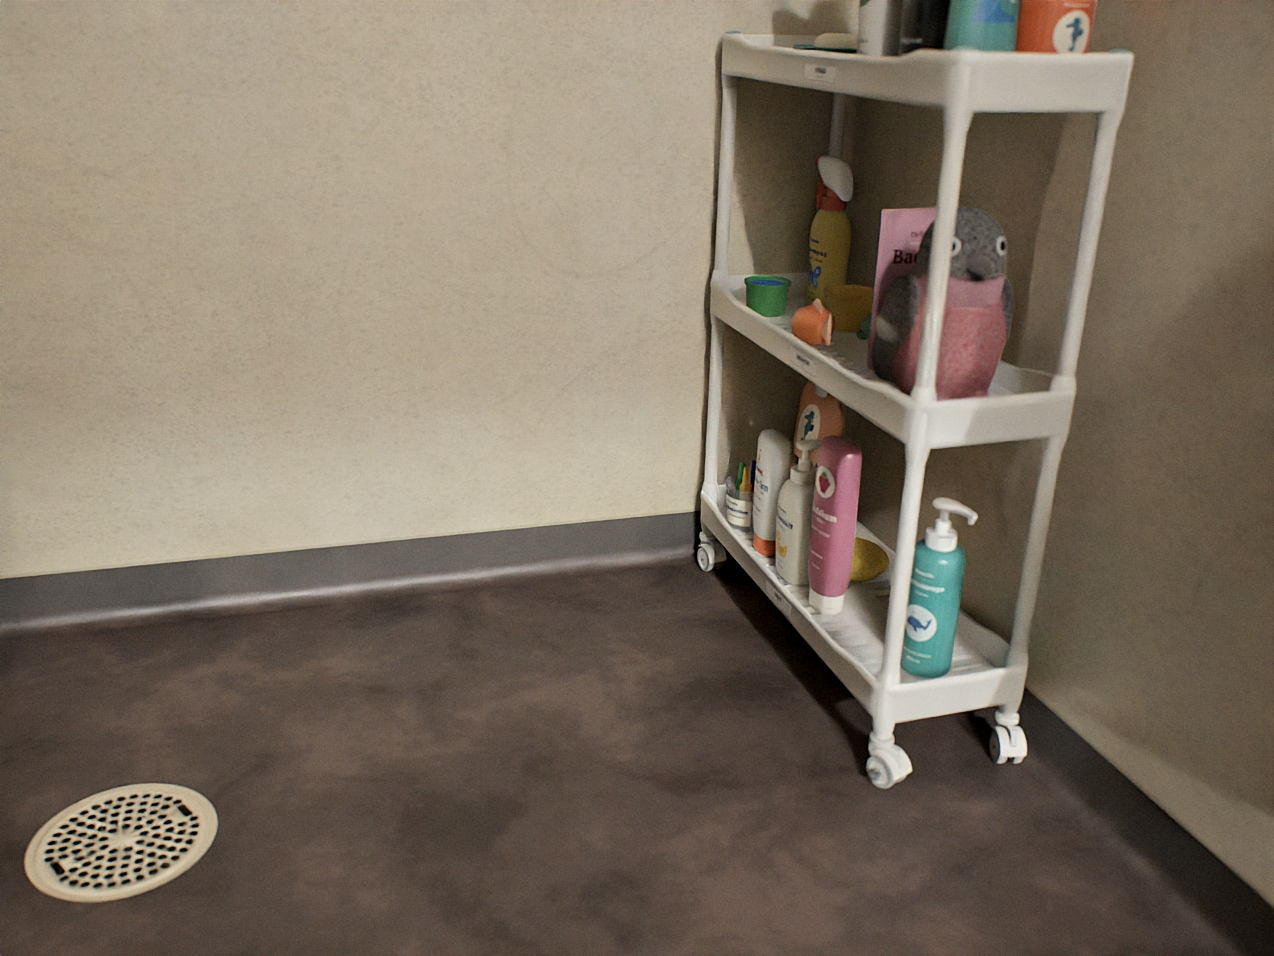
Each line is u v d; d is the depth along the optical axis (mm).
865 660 1258
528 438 1539
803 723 1294
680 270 1515
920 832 1127
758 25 1427
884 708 1162
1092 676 1139
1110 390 1080
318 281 1383
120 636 1428
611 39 1381
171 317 1348
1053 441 1102
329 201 1353
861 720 1303
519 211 1423
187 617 1473
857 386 1138
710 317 1553
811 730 1282
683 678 1376
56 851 1072
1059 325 1143
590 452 1573
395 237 1390
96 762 1197
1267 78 884
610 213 1459
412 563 1554
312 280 1380
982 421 1062
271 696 1319
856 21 1460
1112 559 1097
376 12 1293
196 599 1482
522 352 1492
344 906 1017
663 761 1223
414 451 1498
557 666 1394
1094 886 1062
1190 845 1029
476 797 1161
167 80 1257
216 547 1464
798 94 1475
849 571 1326
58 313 1310
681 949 980
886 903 1036
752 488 1553
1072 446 1139
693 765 1218
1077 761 1172
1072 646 1165
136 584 1452
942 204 978
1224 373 948
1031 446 1202
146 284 1326
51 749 1214
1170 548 1023
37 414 1343
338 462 1473
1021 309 1199
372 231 1380
